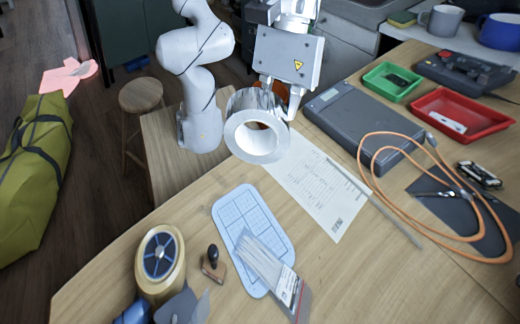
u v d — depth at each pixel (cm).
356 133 86.2
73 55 317.2
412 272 67.1
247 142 57.5
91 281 67.4
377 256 68.0
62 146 193.5
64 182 194.0
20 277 160.2
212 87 96.5
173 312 56.9
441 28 129.7
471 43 127.1
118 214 173.6
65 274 156.2
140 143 213.2
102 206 178.4
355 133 86.2
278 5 44.4
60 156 188.0
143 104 162.4
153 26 272.9
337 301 62.6
